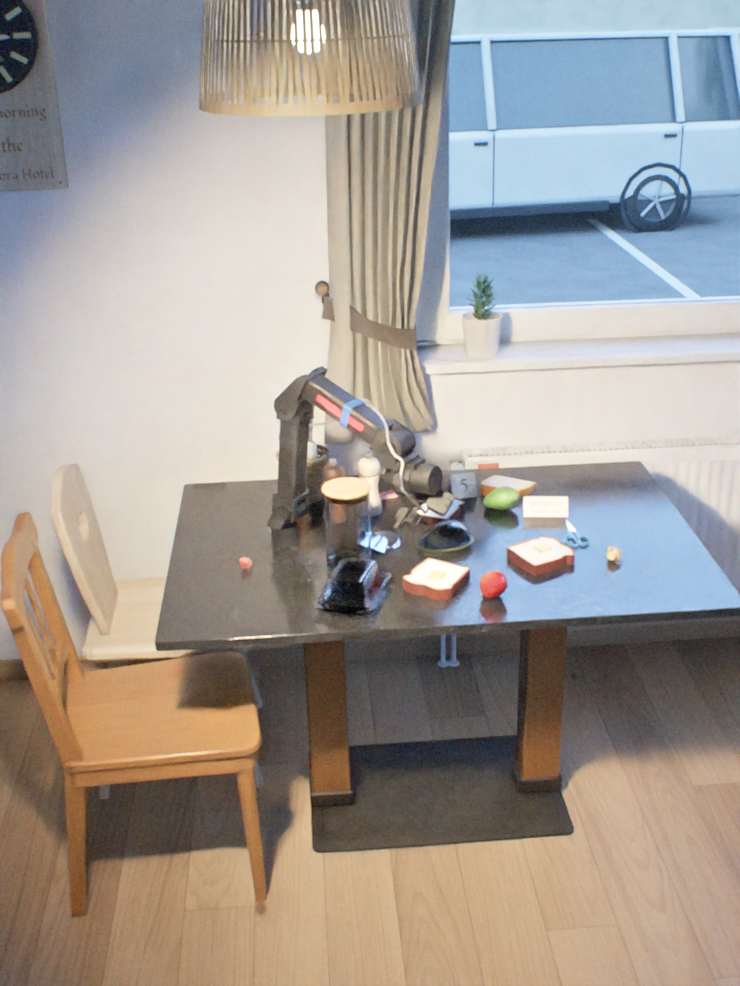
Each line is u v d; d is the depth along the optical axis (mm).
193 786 3038
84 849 2529
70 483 2840
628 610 2363
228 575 2539
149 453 3255
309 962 2480
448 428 3297
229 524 2777
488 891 2664
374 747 3152
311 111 2022
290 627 2330
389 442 2352
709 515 3372
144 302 3073
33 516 3308
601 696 3378
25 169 2883
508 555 2580
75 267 3018
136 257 3021
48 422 3192
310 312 3121
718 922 2556
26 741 3232
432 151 2852
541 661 2800
